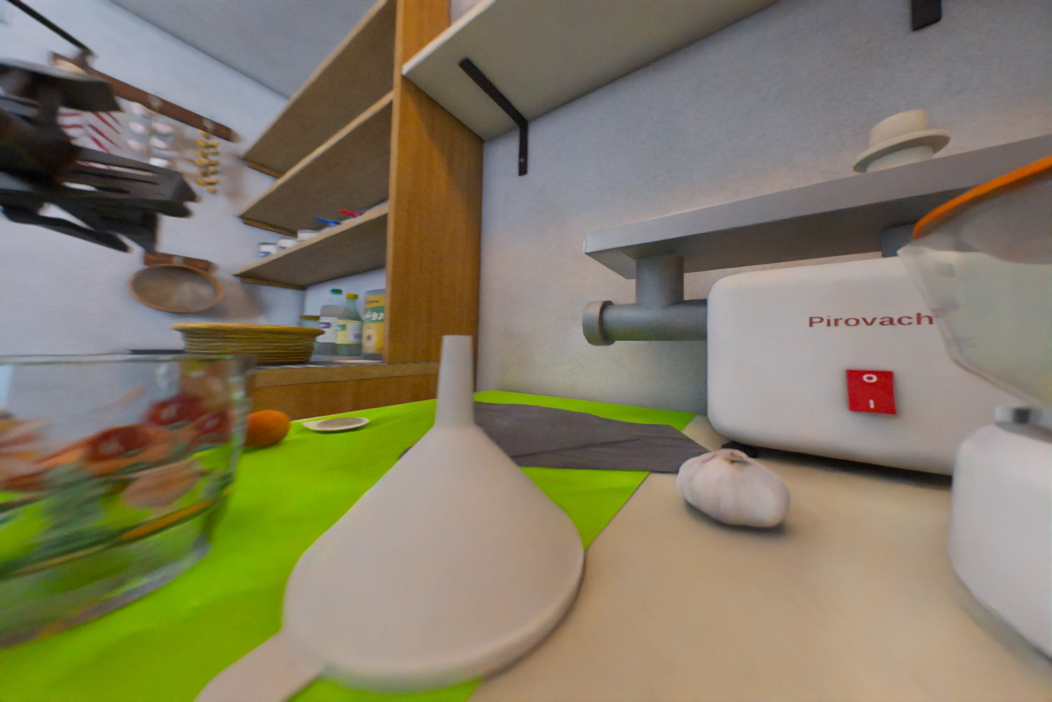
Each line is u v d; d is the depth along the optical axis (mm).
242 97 1124
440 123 632
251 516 163
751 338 256
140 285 917
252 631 98
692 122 486
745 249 324
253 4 893
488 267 713
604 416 415
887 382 209
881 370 214
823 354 231
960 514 113
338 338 872
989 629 103
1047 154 181
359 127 644
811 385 234
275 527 154
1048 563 85
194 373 114
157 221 290
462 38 488
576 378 576
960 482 116
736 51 457
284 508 171
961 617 107
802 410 236
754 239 295
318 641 88
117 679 83
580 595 115
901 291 211
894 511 178
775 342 247
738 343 262
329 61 728
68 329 833
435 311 620
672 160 500
